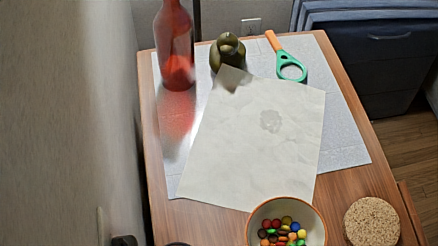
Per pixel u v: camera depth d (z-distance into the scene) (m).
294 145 0.676
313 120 0.706
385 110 1.598
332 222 0.596
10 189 0.178
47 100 0.265
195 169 0.649
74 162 0.318
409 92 1.518
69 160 0.303
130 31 1.086
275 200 0.567
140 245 0.633
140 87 0.752
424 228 1.351
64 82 0.319
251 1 1.265
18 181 0.191
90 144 0.393
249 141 0.680
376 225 0.571
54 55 0.295
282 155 0.664
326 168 0.650
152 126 0.700
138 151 0.874
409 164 1.519
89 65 0.440
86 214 0.327
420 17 1.153
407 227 0.585
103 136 0.474
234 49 0.718
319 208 0.610
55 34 0.302
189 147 0.674
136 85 1.072
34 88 0.239
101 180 0.419
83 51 0.413
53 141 0.268
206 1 1.233
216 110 0.718
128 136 0.731
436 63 1.438
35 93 0.240
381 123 1.640
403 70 1.381
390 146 1.571
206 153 0.666
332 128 0.697
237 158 0.661
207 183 0.634
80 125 0.360
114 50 0.686
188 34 0.643
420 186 1.458
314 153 0.666
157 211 0.608
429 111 1.683
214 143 0.678
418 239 0.600
